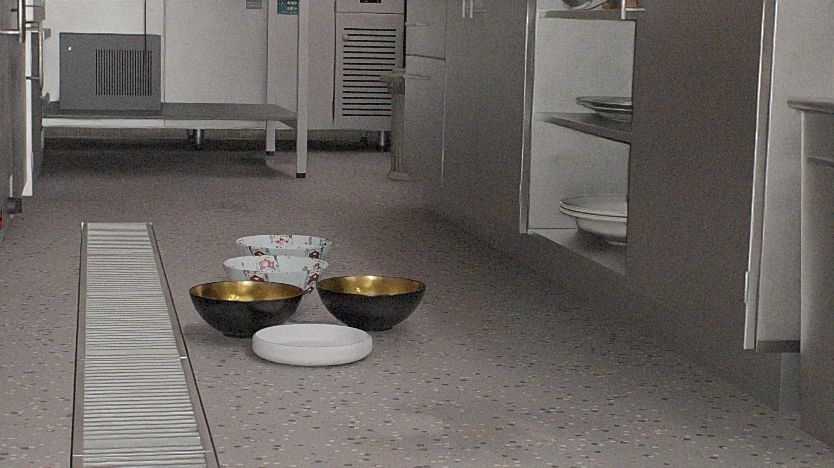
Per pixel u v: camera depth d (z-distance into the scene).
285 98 6.875
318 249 3.399
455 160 4.294
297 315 3.125
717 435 2.285
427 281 3.575
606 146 3.658
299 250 3.368
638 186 2.855
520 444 2.208
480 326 3.061
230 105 6.494
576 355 2.814
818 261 2.240
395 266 3.782
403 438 2.224
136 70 5.968
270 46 6.663
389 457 2.125
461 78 4.221
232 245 4.060
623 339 2.970
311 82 6.890
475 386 2.554
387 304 2.918
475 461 2.117
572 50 3.607
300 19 5.734
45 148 6.806
